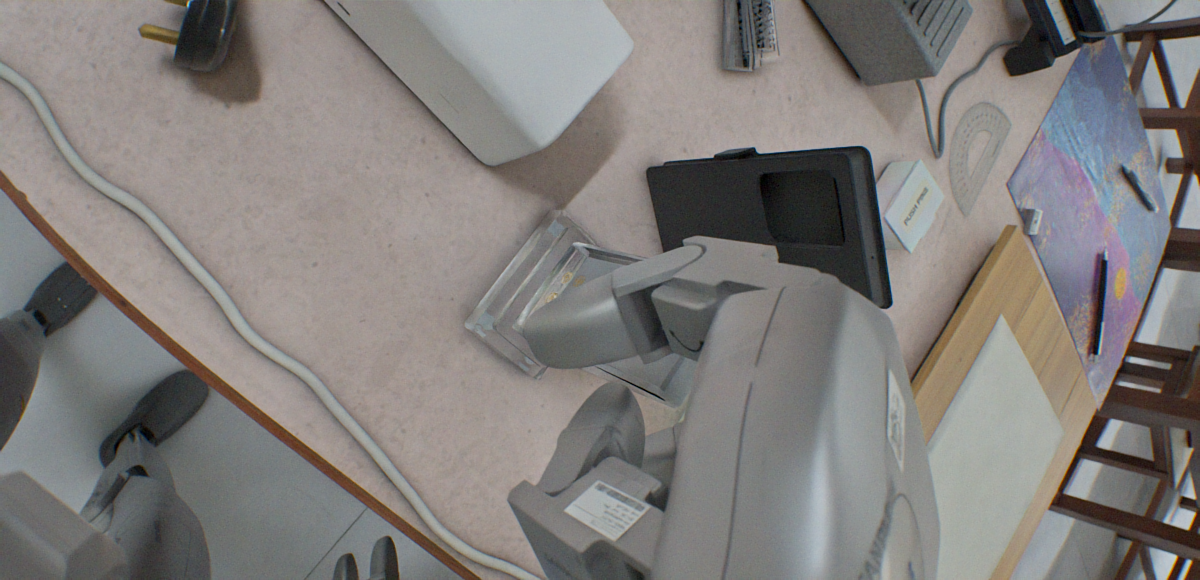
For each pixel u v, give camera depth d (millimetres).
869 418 133
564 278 417
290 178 382
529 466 470
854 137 588
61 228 330
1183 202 2711
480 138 405
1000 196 697
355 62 393
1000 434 696
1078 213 779
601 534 158
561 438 198
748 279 177
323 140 389
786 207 408
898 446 140
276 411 391
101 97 333
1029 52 658
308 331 395
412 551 1367
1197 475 3239
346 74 391
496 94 360
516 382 460
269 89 373
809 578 113
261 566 1233
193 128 357
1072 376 762
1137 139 859
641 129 487
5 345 561
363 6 361
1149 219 895
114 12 331
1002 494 711
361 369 411
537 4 359
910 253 593
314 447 402
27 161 318
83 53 326
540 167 453
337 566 648
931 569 157
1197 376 1553
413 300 421
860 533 119
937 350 641
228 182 368
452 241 429
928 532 158
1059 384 748
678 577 122
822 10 538
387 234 410
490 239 441
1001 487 708
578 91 375
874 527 122
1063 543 2676
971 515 686
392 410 422
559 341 212
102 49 330
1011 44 687
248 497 1213
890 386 144
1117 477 2894
